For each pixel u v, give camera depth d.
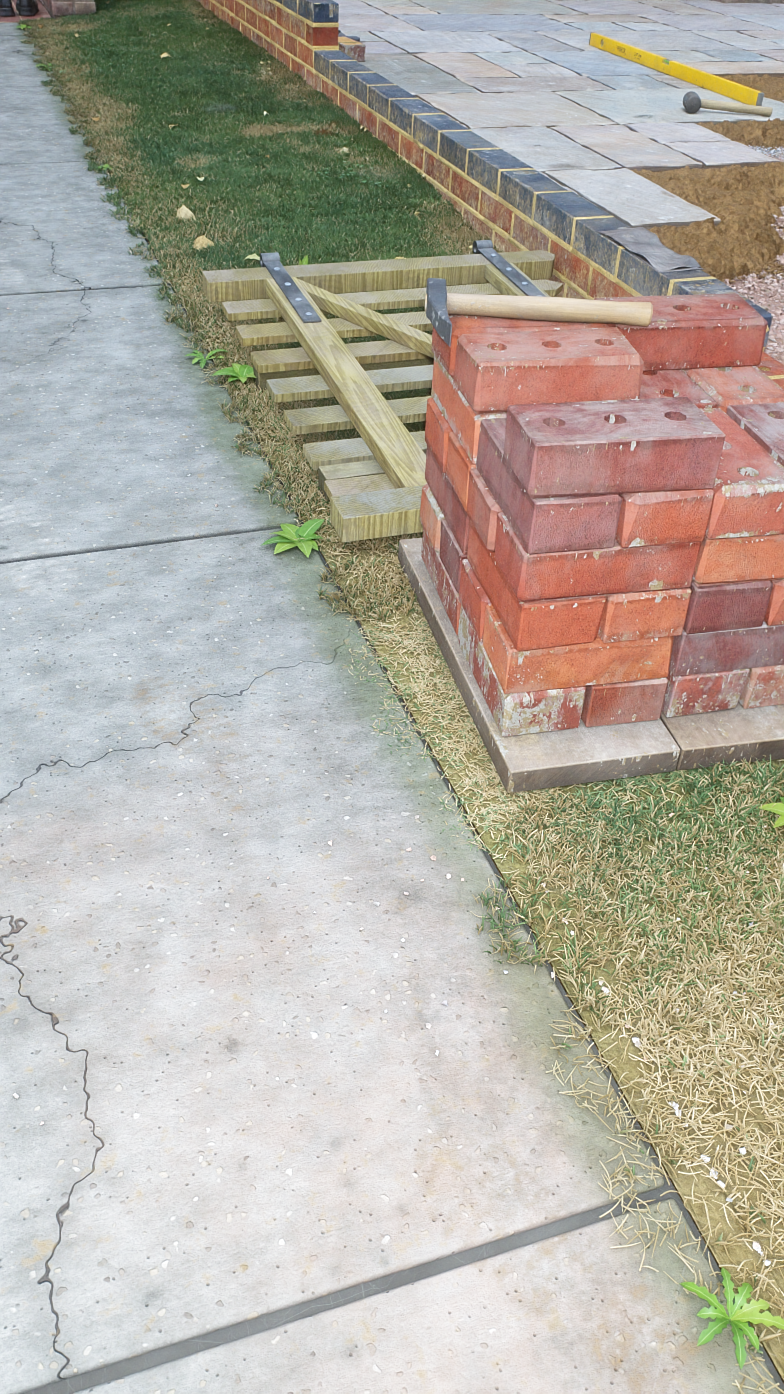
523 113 4.277
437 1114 1.046
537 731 1.420
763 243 3.169
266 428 2.156
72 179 3.481
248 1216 0.963
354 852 1.303
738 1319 0.910
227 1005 1.130
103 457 2.044
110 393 2.262
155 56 4.931
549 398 1.388
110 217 3.189
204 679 1.545
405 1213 0.971
